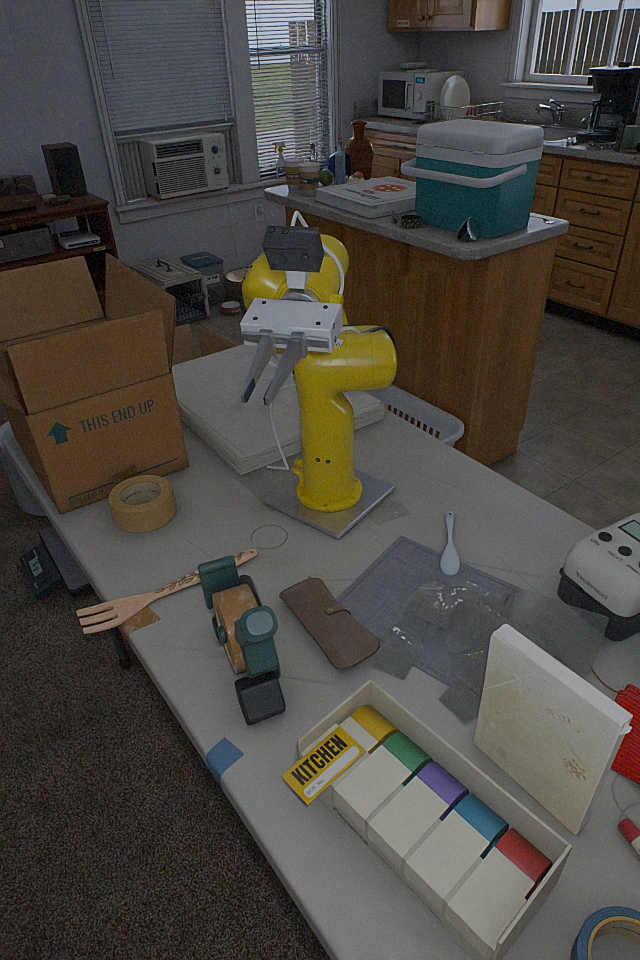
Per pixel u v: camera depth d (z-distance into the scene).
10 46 3.161
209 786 1.537
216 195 4.125
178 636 0.958
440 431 2.437
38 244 3.194
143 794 1.525
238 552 1.106
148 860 1.405
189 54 3.686
